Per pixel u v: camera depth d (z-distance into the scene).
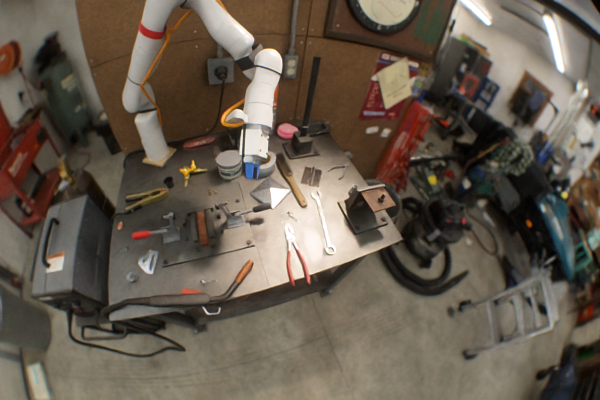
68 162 1.818
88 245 0.597
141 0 0.377
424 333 1.226
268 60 0.417
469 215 1.994
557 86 1.427
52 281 0.413
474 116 2.057
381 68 0.952
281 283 0.565
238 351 1.093
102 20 0.353
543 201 1.161
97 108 2.174
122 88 0.607
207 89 0.787
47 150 1.538
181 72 0.680
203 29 0.575
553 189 1.129
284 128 0.945
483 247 1.734
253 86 0.439
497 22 1.807
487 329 1.206
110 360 0.854
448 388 0.938
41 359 0.582
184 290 0.496
